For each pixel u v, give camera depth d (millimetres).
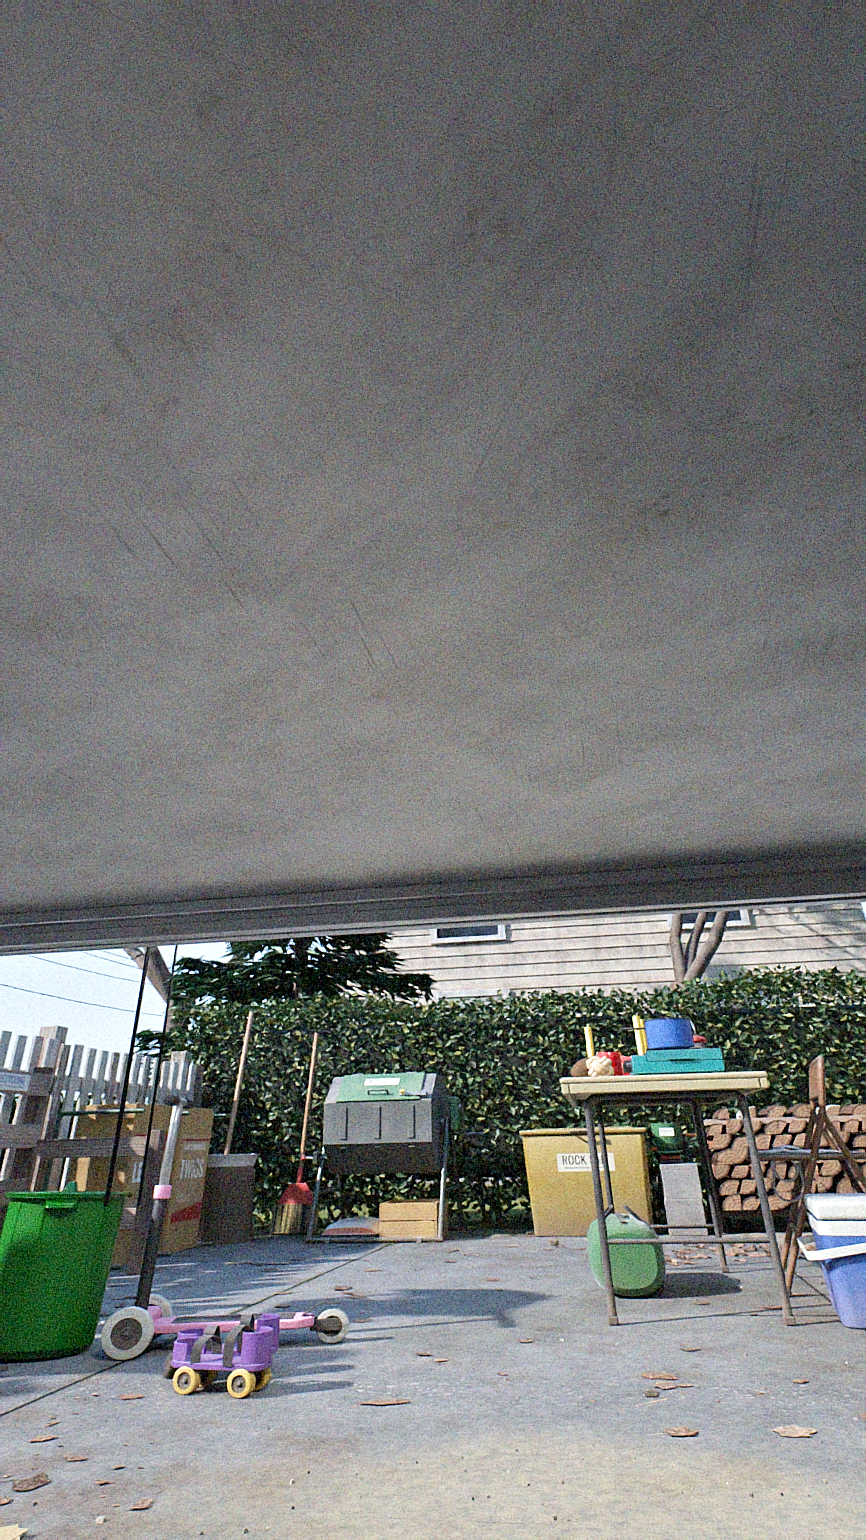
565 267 267
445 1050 5720
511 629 456
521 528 381
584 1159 4669
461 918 873
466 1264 3550
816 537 391
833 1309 2451
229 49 212
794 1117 4658
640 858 833
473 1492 1222
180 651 469
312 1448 1417
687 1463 1312
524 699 529
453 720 553
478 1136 4908
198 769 615
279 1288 3054
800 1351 1980
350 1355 2044
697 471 351
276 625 448
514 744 588
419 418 322
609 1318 2308
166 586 415
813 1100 3252
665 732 576
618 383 309
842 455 344
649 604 438
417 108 225
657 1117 5252
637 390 312
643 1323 2322
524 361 299
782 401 318
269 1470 1325
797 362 302
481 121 228
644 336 291
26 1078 3851
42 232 253
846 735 586
